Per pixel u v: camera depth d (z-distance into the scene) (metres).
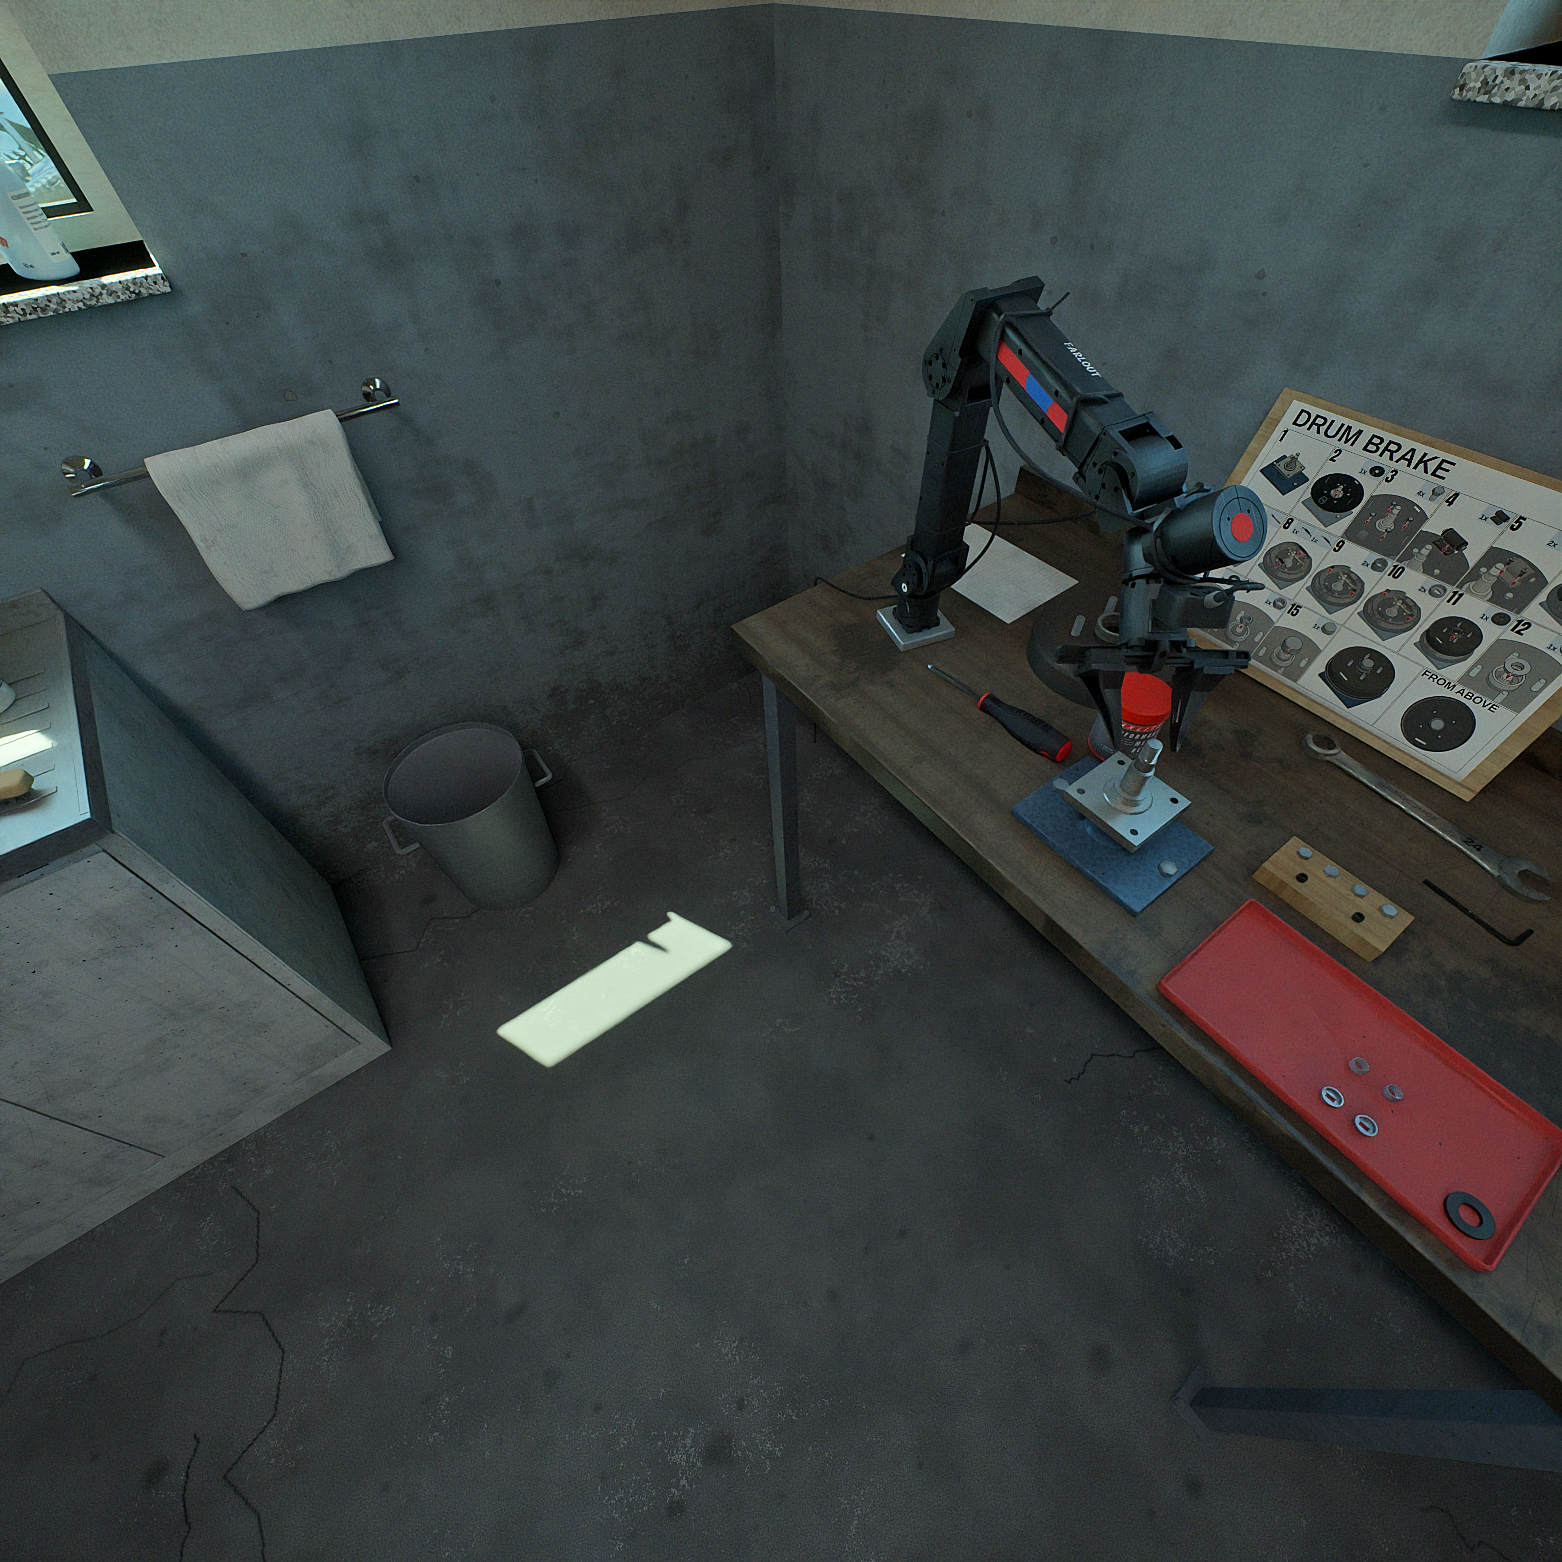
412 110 1.105
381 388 1.289
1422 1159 0.627
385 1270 1.354
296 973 1.321
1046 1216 1.383
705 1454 1.182
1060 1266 1.332
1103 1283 1.314
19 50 0.975
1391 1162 0.626
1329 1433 0.895
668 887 1.870
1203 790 0.894
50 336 1.027
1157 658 0.655
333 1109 1.541
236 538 1.234
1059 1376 1.233
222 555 1.233
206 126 0.995
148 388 1.119
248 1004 1.299
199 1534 1.138
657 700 2.203
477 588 1.639
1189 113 0.885
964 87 1.091
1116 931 0.775
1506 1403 0.670
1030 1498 1.140
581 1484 1.163
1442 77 0.711
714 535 1.947
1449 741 0.875
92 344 1.056
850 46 1.211
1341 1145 0.628
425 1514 1.146
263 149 1.039
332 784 1.723
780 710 1.236
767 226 1.529
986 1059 1.573
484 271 1.283
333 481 1.268
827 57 1.257
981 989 1.674
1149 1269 1.326
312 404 1.253
